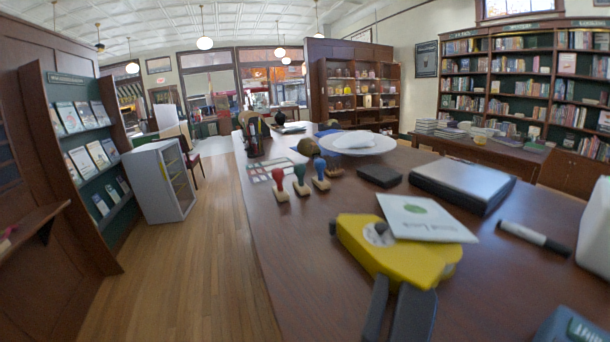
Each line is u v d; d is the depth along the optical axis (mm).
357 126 4286
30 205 589
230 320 915
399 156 671
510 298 155
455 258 198
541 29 1471
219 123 6734
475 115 2644
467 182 359
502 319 138
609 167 1022
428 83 3528
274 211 399
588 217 165
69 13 1812
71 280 748
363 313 185
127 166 1536
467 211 330
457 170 420
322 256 274
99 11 2230
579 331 63
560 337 71
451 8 2586
